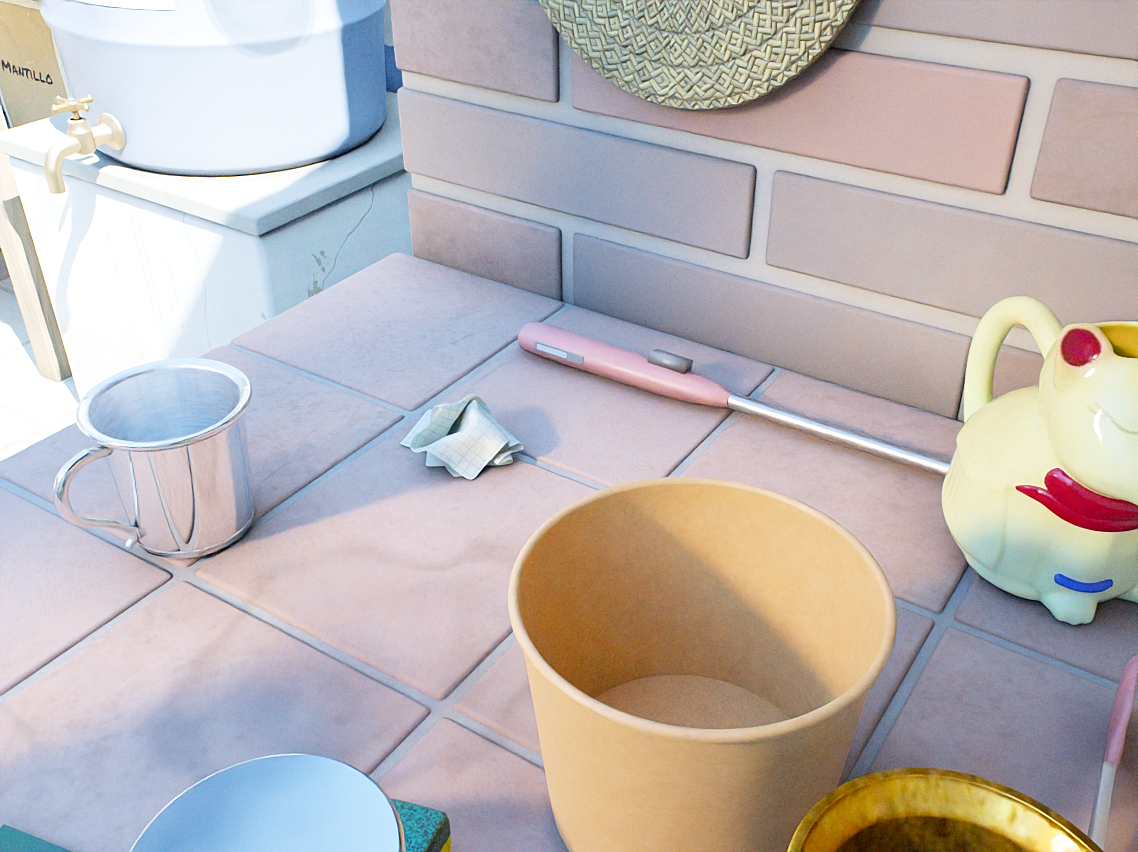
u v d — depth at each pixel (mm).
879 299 605
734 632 424
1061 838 287
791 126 584
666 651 433
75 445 583
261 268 1710
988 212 553
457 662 456
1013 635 470
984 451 479
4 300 2590
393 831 173
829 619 390
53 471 565
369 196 1852
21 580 499
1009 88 519
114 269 1921
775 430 594
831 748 332
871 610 363
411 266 756
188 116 1706
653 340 673
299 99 1741
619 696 429
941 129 543
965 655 460
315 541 519
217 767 414
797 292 629
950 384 602
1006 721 432
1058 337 431
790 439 587
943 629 475
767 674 423
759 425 598
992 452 475
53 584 496
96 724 432
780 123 586
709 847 341
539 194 693
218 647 464
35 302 2206
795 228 609
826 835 289
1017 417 473
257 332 681
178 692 444
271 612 482
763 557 405
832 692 393
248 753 419
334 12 1724
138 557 511
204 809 176
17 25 2354
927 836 302
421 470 565
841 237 596
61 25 1694
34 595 491
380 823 174
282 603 485
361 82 1824
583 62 634
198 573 502
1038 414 463
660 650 433
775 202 608
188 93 1686
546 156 677
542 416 605
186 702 440
